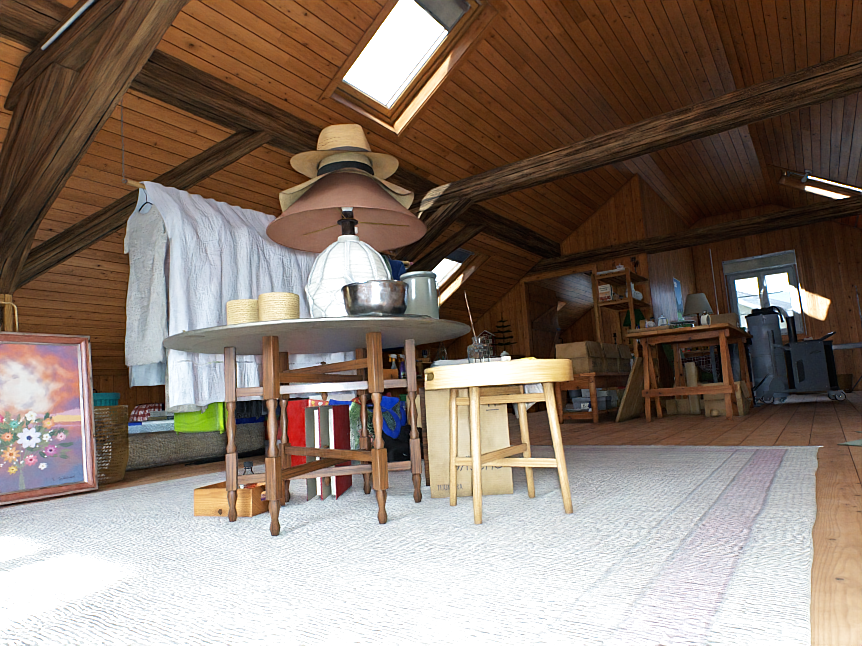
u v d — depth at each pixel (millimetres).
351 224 1756
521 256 7437
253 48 3315
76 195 3499
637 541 1166
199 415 3051
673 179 7856
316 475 1682
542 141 5567
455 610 856
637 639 722
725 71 5156
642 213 7121
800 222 6077
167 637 821
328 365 1700
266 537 1401
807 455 2212
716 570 962
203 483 2483
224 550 1299
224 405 2970
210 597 983
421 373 7205
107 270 4105
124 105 3202
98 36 2397
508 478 1788
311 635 797
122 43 2204
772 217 6217
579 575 979
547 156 4230
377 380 1510
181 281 2797
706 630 736
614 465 2263
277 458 1435
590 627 767
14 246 2942
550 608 841
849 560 988
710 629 738
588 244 7486
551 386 1510
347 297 1452
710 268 9683
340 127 1743
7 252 2958
